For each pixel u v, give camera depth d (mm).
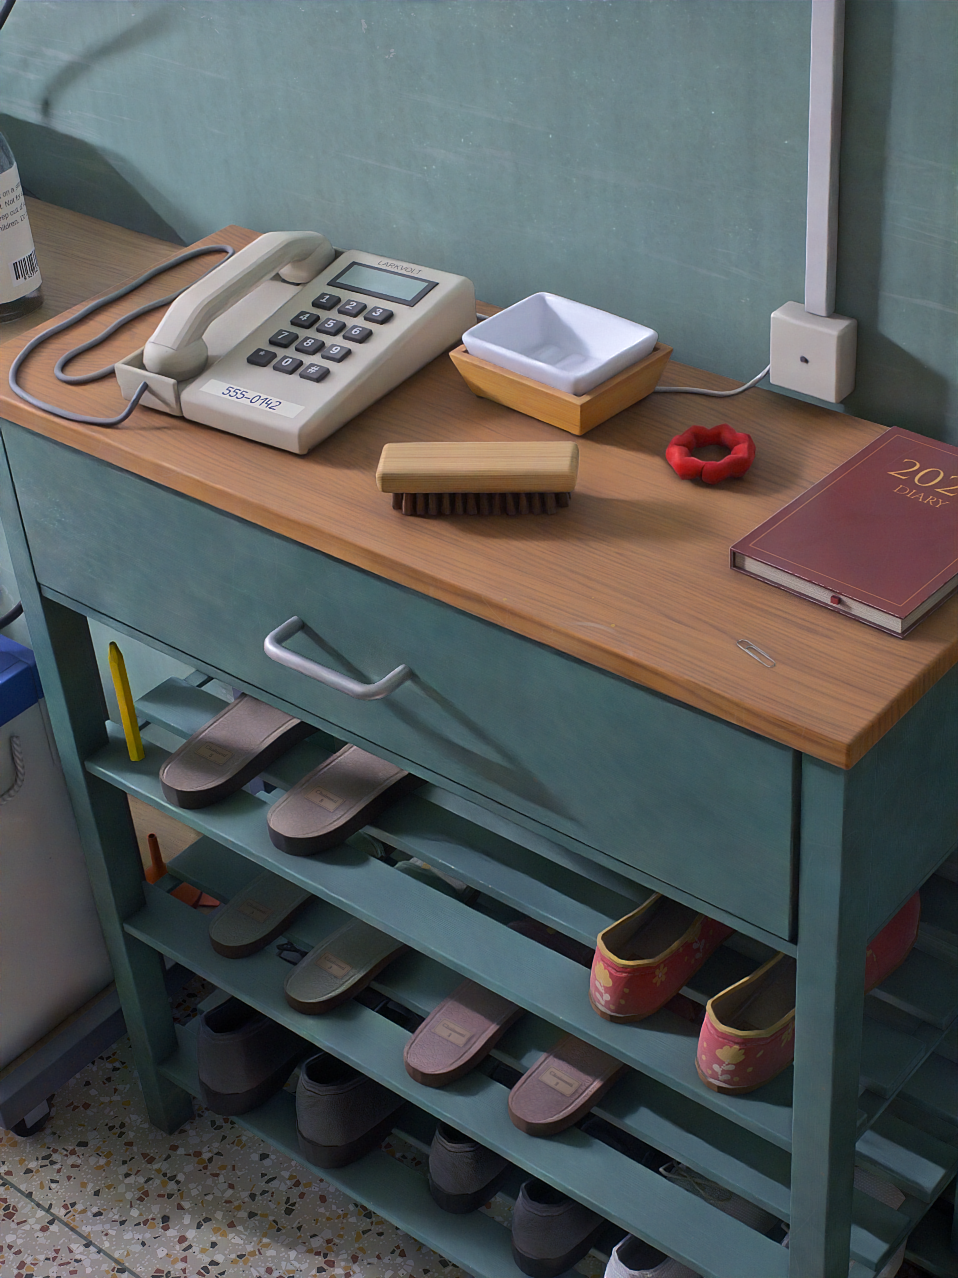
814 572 1236
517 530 1326
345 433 1442
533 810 1368
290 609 1434
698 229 1431
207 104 1700
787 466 1365
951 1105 1637
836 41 1273
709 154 1392
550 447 1337
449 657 1342
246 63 1644
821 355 1385
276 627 1457
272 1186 1988
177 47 1688
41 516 1591
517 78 1469
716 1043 1407
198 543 1467
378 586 1353
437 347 1502
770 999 1474
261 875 1892
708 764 1229
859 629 1214
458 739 1382
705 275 1448
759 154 1366
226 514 1426
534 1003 1499
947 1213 1788
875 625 1212
